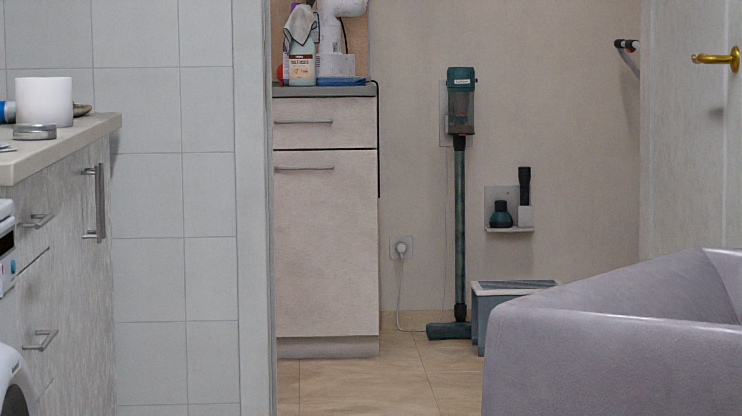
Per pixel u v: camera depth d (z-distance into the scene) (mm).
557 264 5954
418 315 5950
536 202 5926
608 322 2058
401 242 5911
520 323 2122
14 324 2349
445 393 4908
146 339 3900
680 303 2395
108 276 3725
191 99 3843
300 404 4787
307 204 5336
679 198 3495
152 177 3859
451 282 5944
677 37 3489
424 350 5565
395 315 5947
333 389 4981
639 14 5869
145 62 3829
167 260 3882
